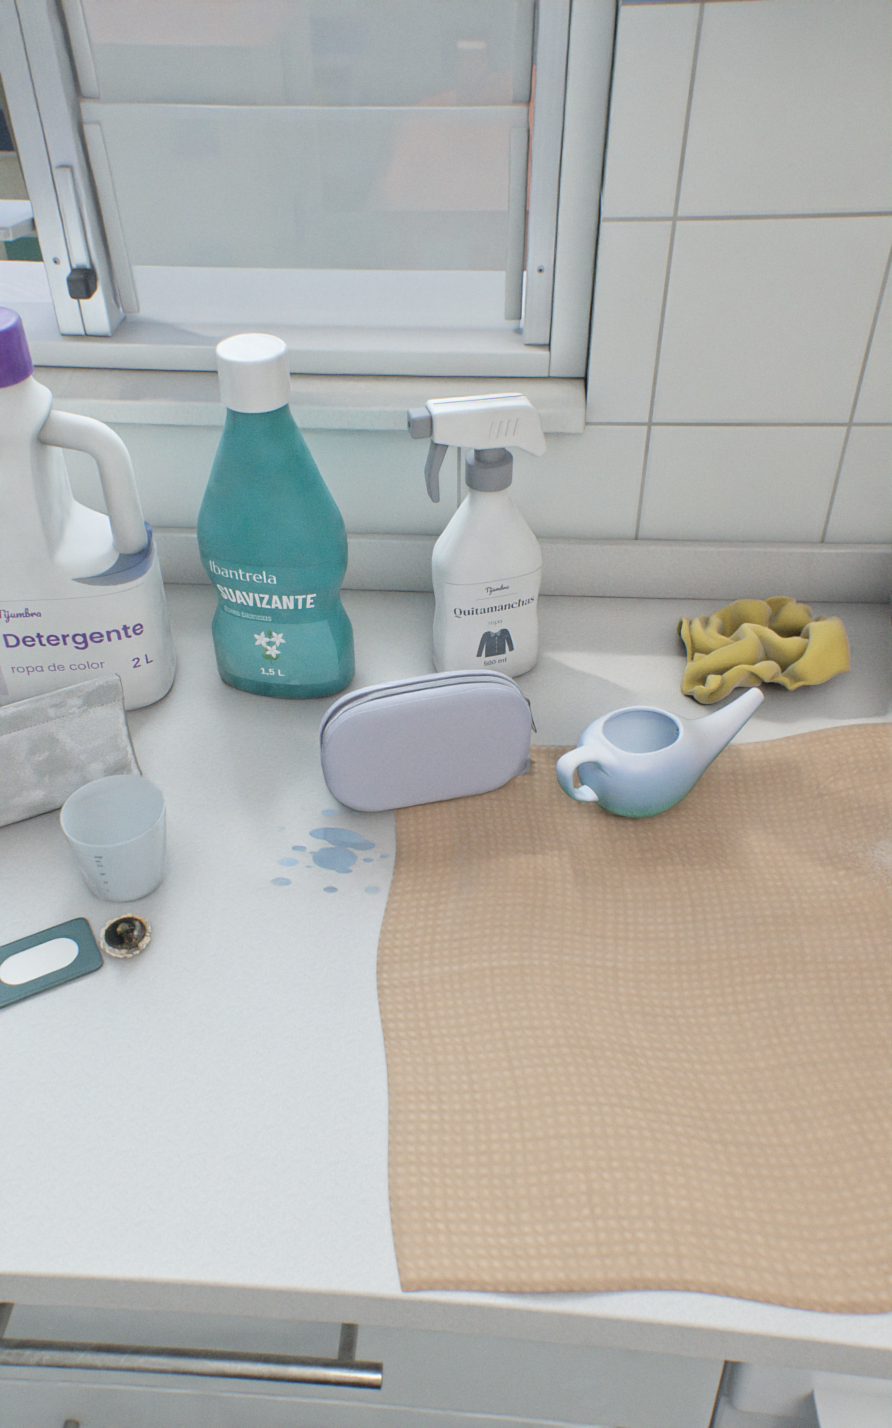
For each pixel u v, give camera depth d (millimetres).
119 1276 616
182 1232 631
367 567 1059
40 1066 708
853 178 854
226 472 851
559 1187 644
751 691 873
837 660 919
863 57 811
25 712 816
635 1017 723
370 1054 707
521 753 846
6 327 790
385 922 781
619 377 951
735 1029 716
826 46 809
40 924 789
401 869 816
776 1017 722
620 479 1004
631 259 896
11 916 794
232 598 912
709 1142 662
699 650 971
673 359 939
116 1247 626
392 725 804
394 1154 659
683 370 944
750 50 813
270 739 923
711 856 820
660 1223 628
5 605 879
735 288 903
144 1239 629
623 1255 616
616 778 803
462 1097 684
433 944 767
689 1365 701
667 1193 641
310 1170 654
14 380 805
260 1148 664
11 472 821
